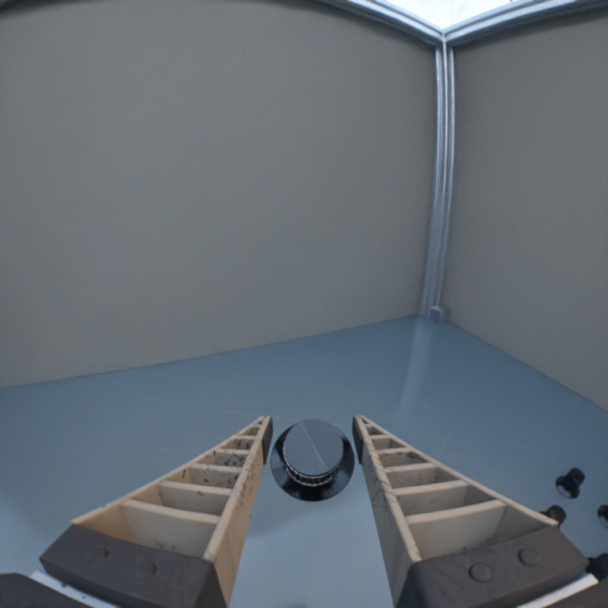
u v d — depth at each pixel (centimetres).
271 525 24.2
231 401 42.7
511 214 47.4
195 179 42.9
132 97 33.7
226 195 45.9
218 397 43.4
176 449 33.0
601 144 26.7
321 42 40.3
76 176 34.9
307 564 20.3
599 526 16.3
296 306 59.1
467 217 58.0
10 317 36.8
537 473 25.7
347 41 41.7
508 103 40.1
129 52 30.3
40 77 25.8
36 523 19.1
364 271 62.5
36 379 42.2
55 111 29.4
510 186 46.0
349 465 11.4
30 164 30.7
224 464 8.7
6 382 39.4
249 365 52.3
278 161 46.9
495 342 56.0
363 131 50.4
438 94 51.5
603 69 20.9
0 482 22.0
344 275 60.9
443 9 329.9
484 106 45.3
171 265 46.5
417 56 47.4
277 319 58.4
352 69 44.4
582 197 32.8
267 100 41.9
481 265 57.0
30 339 39.7
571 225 36.1
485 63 40.7
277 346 59.0
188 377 48.2
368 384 46.5
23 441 29.2
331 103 46.0
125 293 44.9
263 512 25.6
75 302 41.6
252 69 38.8
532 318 46.7
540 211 41.3
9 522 17.8
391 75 47.5
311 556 21.0
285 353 56.4
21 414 34.1
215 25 33.2
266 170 46.8
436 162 58.3
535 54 30.4
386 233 61.2
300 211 52.0
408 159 56.5
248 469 7.7
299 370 50.8
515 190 45.2
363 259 61.3
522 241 46.3
